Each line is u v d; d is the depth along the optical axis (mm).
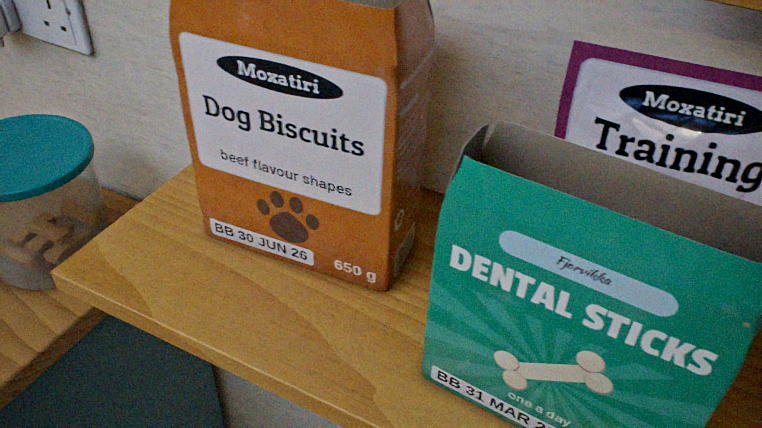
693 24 396
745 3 315
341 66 370
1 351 580
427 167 552
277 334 440
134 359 727
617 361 324
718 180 361
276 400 903
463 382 398
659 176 307
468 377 393
